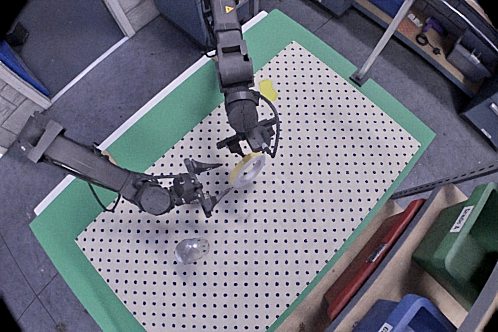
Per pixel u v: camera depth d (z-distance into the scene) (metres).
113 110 1.923
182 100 0.922
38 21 2.212
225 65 0.462
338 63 0.964
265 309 0.743
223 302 0.748
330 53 0.976
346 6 2.028
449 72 1.842
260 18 1.025
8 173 1.793
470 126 1.894
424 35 1.907
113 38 2.110
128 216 0.814
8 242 1.652
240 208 0.821
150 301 0.747
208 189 0.837
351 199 0.828
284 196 0.831
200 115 0.907
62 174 1.791
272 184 0.841
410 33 1.934
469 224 0.560
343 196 0.831
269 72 0.951
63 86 1.989
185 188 0.533
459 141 1.860
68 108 1.933
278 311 0.741
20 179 1.780
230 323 0.732
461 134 1.876
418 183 1.774
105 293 0.751
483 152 1.837
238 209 0.820
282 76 0.947
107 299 0.747
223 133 0.888
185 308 0.743
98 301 0.744
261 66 0.959
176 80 0.948
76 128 1.887
